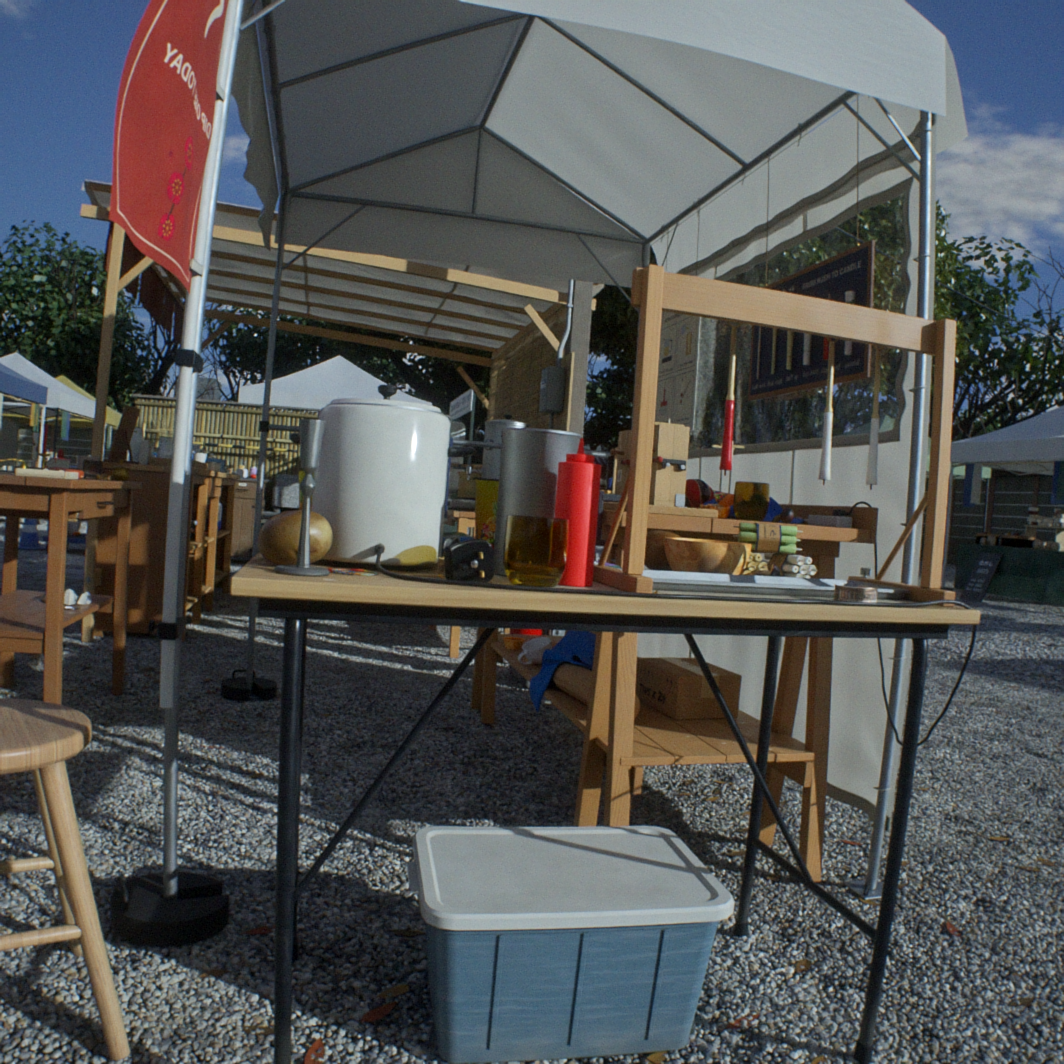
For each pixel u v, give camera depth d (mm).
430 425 1145
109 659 3631
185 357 1367
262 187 2680
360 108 2669
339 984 1328
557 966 1144
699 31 1607
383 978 1383
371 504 1113
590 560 1117
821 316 1169
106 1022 1058
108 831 1840
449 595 971
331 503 1126
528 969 1136
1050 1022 1284
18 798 1939
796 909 1711
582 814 1931
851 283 2075
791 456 2411
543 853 1339
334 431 1127
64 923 1398
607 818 1746
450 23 2358
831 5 1687
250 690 3206
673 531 1821
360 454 1112
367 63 2403
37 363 32589
